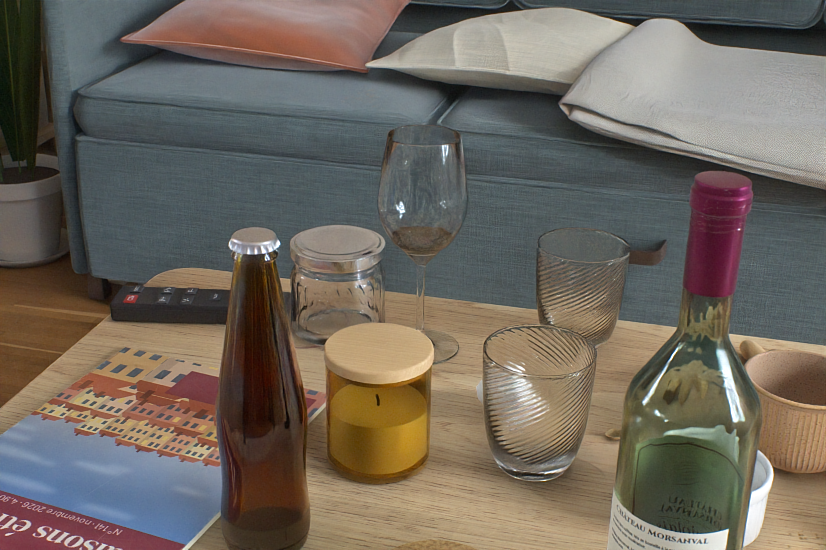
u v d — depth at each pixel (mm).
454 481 855
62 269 2252
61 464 856
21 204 2199
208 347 1047
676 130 1628
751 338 1083
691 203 580
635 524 635
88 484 833
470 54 1819
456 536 793
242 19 1961
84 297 2135
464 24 1975
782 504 835
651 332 1091
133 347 1044
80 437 891
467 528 802
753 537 789
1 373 1862
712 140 1616
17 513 799
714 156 1607
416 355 831
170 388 964
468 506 826
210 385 970
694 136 1623
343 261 1010
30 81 2175
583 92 1685
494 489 846
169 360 1010
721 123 1633
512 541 789
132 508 807
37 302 2112
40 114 2838
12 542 769
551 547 784
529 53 1790
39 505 808
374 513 816
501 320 1109
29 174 2294
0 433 905
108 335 1065
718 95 1796
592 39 1829
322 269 1014
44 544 767
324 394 959
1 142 2691
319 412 941
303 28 1954
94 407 933
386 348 840
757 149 1598
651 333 1089
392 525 804
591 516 818
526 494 841
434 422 932
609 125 1661
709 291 589
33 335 1989
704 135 1622
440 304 1140
